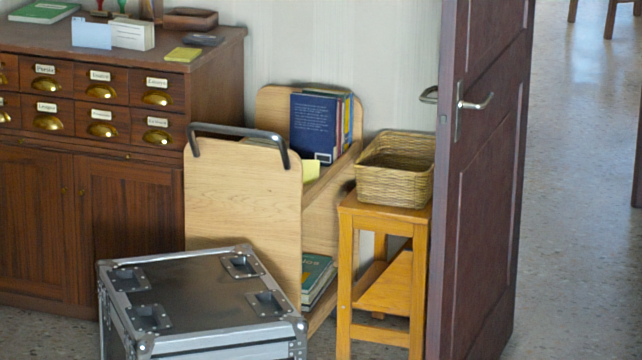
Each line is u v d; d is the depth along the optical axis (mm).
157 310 3812
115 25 4494
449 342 3916
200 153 4279
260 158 4222
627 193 5986
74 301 4759
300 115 4539
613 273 5255
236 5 4746
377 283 4462
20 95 4605
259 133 4119
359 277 4918
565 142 6550
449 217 3724
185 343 3674
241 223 4310
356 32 4645
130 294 3907
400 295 4450
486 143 4044
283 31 4723
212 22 4709
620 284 5169
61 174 4620
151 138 4469
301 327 3756
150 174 4517
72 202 4640
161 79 4421
